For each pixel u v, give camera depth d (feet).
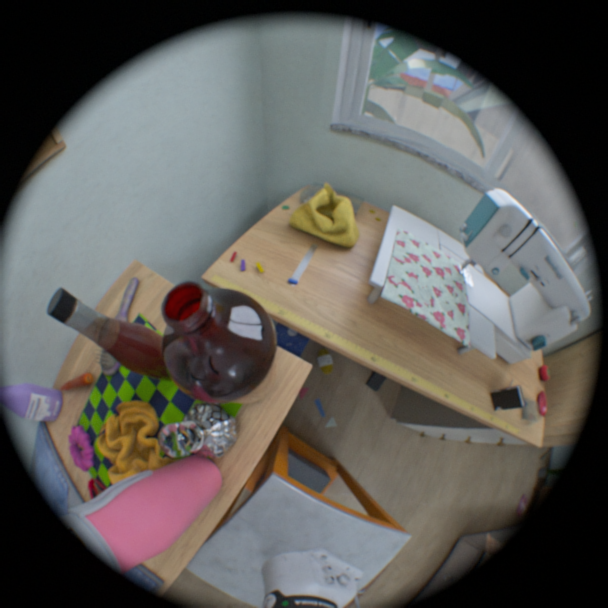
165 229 1.396
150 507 0.204
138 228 1.118
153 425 0.620
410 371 0.984
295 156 1.822
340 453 2.714
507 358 0.939
